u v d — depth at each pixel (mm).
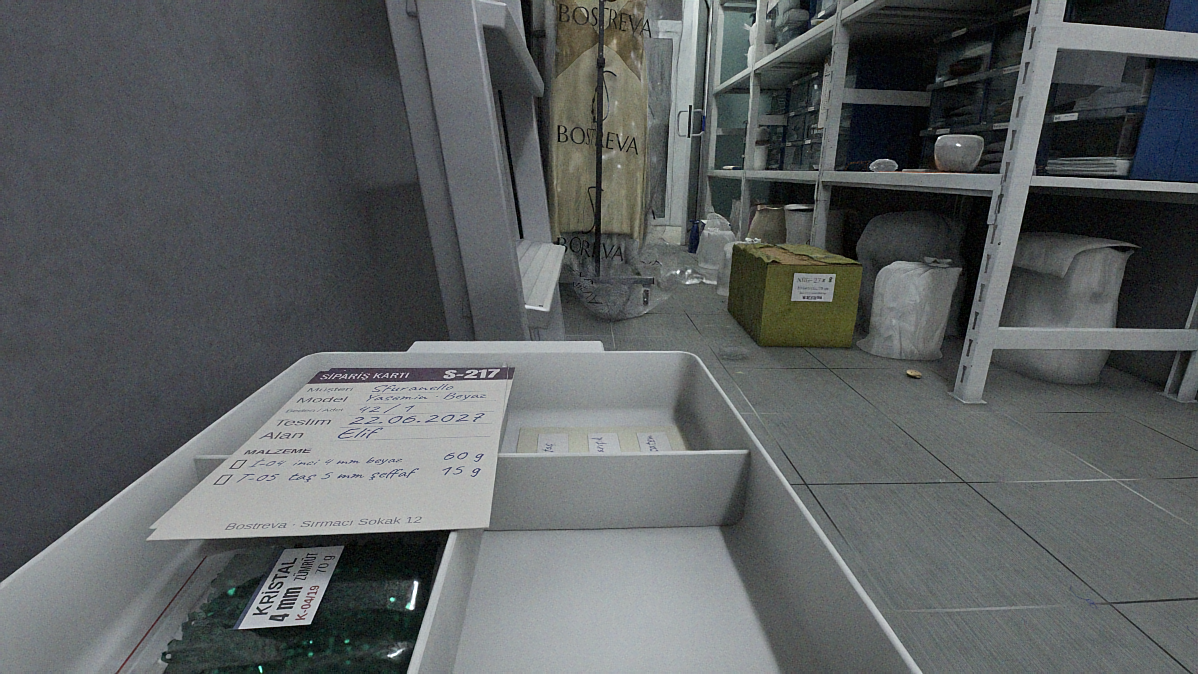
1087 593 821
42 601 146
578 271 3428
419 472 204
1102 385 1682
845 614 148
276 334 380
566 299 2688
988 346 1493
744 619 186
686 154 4474
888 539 953
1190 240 1593
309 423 241
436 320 805
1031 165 1352
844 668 148
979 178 1482
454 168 428
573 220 2568
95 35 228
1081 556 905
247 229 344
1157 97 1362
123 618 174
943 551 921
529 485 225
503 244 446
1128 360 1788
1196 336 1501
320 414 250
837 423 1401
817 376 1726
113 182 241
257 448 218
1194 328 1549
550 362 328
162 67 268
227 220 324
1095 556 905
